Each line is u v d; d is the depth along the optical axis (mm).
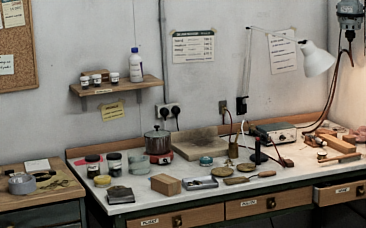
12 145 3117
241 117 3443
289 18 3330
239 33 3275
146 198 2703
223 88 3354
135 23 3095
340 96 3441
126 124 3261
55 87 3085
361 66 3212
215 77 3320
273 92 3451
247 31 3285
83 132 3206
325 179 2925
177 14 3142
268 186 2842
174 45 3190
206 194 2734
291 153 3103
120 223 2680
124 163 3098
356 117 3344
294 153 3101
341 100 3440
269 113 3487
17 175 2891
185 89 3292
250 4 3238
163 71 3206
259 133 2981
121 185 2839
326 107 3585
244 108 3369
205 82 3312
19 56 2967
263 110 3469
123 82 3067
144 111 3266
